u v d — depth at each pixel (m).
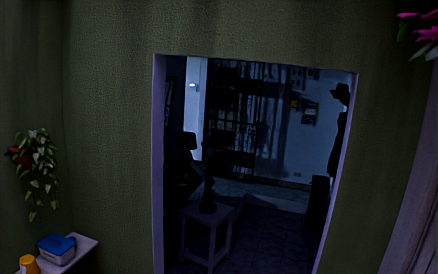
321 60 1.232
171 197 2.732
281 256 3.187
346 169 1.309
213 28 1.339
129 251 1.842
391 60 1.140
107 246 1.898
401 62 1.128
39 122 1.554
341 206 1.355
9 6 1.213
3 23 1.205
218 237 3.489
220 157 4.982
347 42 1.180
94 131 1.688
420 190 1.072
